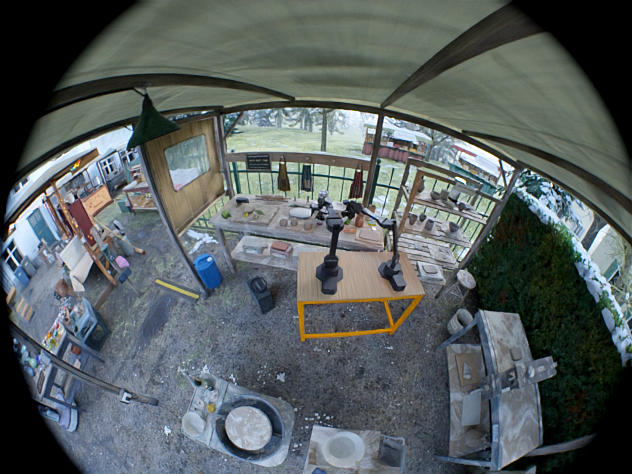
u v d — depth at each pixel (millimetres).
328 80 659
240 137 10732
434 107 770
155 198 1074
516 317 1123
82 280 1174
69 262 951
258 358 1645
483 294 1967
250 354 1662
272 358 1664
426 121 1255
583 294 513
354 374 1608
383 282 1393
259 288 1854
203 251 2617
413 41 194
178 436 894
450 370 1410
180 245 1475
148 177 933
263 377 1517
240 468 844
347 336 1896
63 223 1281
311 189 1959
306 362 1671
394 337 1899
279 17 140
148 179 946
